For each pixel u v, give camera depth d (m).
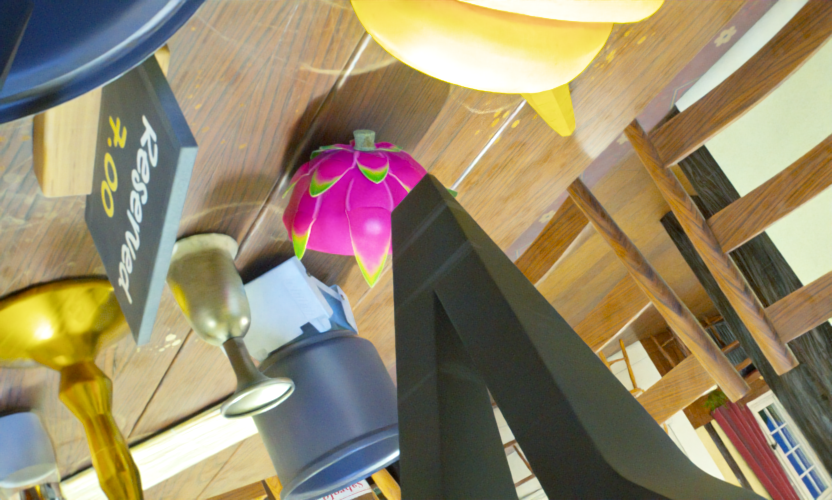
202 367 0.604
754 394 6.250
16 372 0.469
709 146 2.392
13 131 0.307
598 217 0.993
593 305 4.383
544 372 0.088
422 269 0.108
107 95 0.284
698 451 6.137
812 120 2.169
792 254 2.267
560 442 0.085
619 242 0.983
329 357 0.492
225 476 0.915
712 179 2.440
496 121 0.498
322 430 0.472
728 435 6.408
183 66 0.323
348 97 0.399
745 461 6.411
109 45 0.124
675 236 3.482
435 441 0.100
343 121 0.415
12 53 0.069
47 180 0.317
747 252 2.399
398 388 0.108
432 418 0.101
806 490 6.922
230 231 0.453
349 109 0.408
